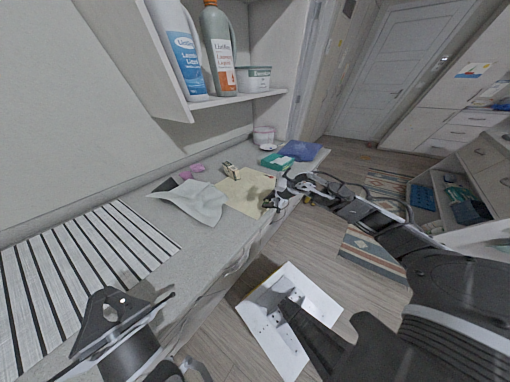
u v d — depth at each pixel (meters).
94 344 0.178
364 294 0.961
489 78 1.572
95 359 0.178
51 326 0.292
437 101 1.881
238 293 0.981
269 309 0.592
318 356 0.212
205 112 0.726
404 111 2.426
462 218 0.957
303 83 1.504
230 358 0.757
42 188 0.441
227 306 0.927
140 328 0.203
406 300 0.931
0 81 0.311
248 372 0.720
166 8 0.296
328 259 1.146
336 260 1.138
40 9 0.303
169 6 0.296
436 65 1.915
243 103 0.893
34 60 0.327
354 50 1.924
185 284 0.347
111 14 0.296
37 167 0.412
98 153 0.497
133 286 0.346
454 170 1.420
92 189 0.538
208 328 0.848
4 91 0.320
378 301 0.931
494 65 1.502
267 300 0.615
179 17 0.316
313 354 0.209
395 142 2.458
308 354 0.217
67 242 0.440
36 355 0.261
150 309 0.240
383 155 2.524
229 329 0.843
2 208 0.403
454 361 0.096
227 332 0.834
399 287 0.988
